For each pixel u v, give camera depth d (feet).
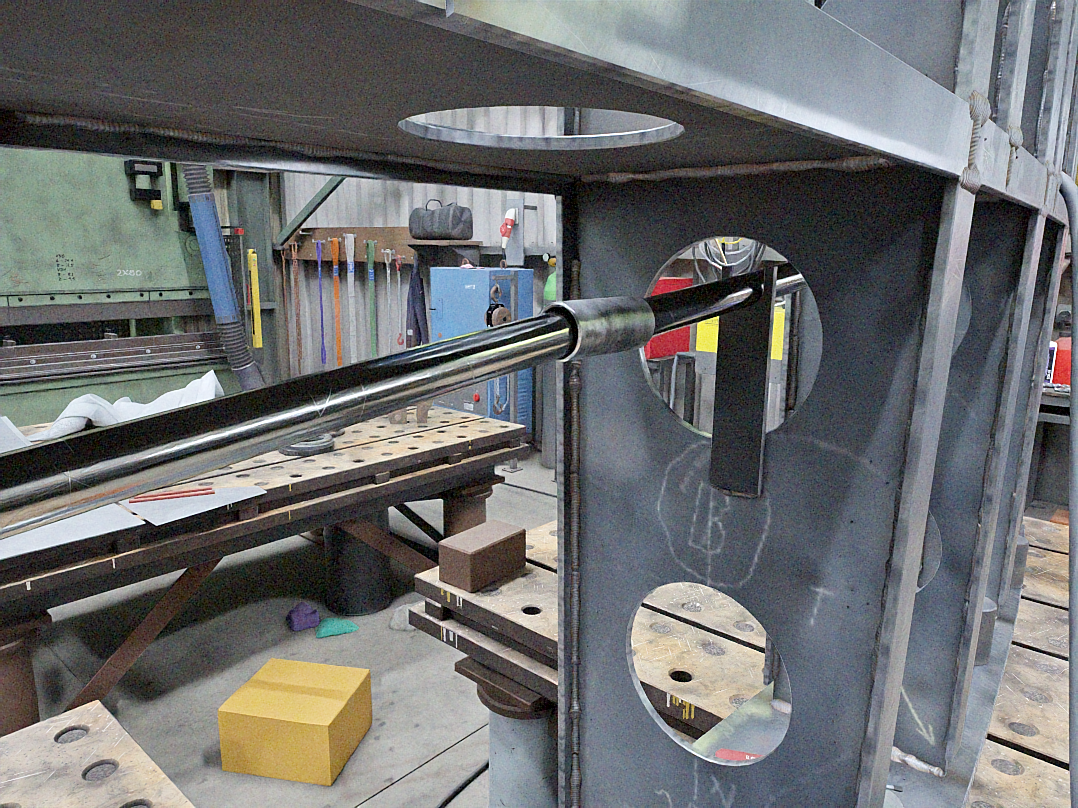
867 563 2.100
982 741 3.926
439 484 10.344
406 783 7.439
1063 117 3.425
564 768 2.945
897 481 2.015
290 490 8.272
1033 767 3.853
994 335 3.255
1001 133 2.079
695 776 2.603
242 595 11.356
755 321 2.199
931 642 3.611
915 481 1.923
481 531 6.051
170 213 18.644
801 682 2.285
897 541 1.972
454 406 18.349
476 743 8.050
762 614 2.341
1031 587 5.926
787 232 2.119
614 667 2.781
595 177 2.512
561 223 2.570
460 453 10.106
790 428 2.195
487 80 1.102
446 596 5.767
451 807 7.129
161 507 7.434
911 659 3.685
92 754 3.858
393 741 8.065
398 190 22.917
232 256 18.842
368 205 23.817
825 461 2.139
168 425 0.993
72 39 0.907
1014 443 5.028
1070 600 3.363
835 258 2.041
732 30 0.891
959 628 3.518
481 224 20.588
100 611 10.809
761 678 4.620
